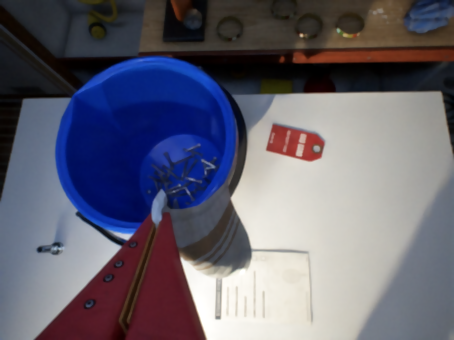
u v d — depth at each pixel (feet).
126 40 3.596
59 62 3.520
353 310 1.802
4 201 2.210
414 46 2.106
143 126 1.891
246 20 2.298
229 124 1.257
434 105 2.084
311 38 2.197
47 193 2.193
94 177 1.499
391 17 2.183
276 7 2.303
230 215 1.188
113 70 1.387
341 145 2.073
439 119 2.055
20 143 2.325
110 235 1.374
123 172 1.874
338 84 3.461
